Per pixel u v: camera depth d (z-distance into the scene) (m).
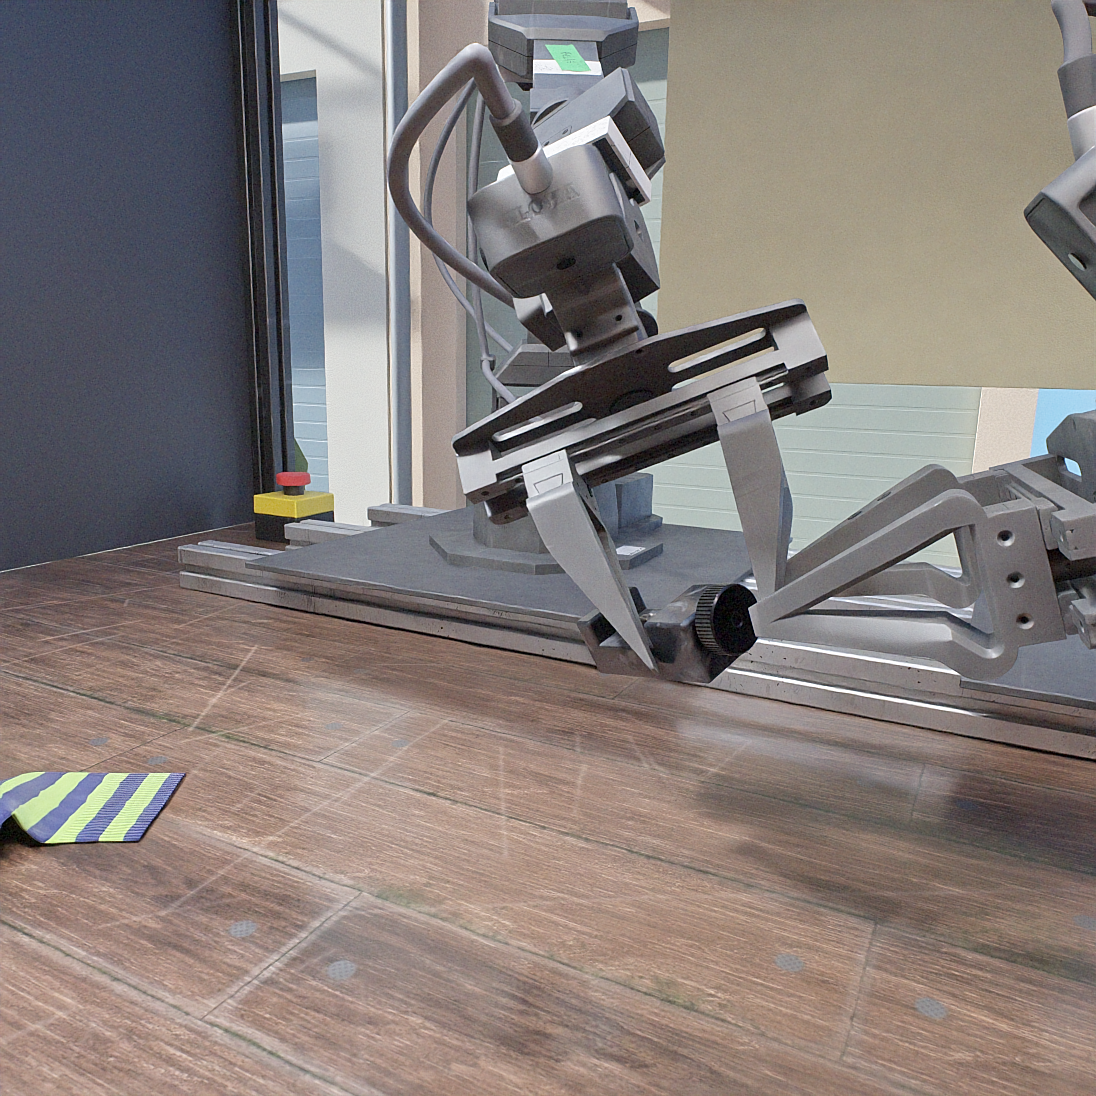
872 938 0.347
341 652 0.671
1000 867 0.398
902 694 0.558
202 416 1.093
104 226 0.950
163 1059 0.280
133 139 0.969
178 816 0.428
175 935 0.340
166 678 0.609
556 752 0.506
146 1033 0.291
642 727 0.544
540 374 0.778
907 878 0.388
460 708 0.568
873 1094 0.272
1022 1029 0.301
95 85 0.923
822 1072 0.281
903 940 0.346
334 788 0.459
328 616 0.763
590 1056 0.285
